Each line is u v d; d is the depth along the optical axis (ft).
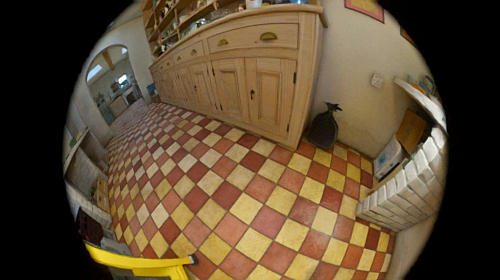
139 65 4.645
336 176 2.377
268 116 2.787
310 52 1.263
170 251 1.416
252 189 2.358
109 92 6.596
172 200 2.180
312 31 0.971
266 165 2.718
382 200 1.055
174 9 1.298
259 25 1.249
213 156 2.971
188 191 2.346
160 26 2.114
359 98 1.911
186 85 3.731
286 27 1.108
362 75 1.503
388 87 1.163
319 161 2.691
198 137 3.512
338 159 2.682
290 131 2.672
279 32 1.231
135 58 3.896
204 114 4.389
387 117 1.582
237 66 2.154
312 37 1.051
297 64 1.530
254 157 2.884
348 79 1.811
